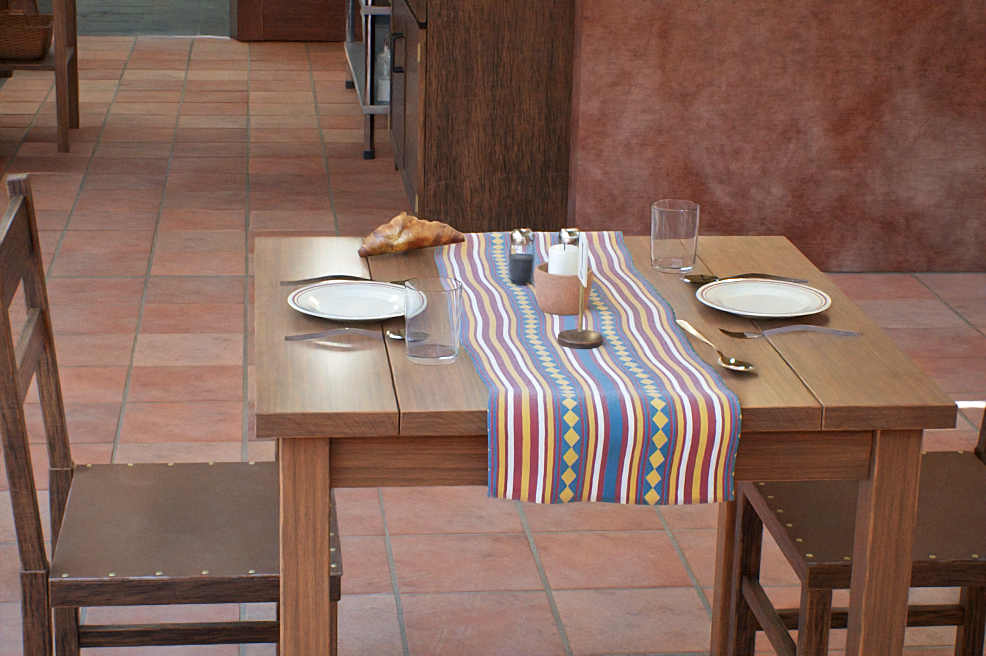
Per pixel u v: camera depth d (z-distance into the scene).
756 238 3.246
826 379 2.541
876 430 2.494
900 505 2.522
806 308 2.812
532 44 5.887
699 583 3.793
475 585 3.755
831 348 2.670
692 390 2.473
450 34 5.852
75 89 7.796
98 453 4.379
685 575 3.825
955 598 3.755
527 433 2.379
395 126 6.966
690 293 2.916
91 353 5.070
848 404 2.447
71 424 4.555
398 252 3.100
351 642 3.507
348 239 3.170
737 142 5.886
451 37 5.855
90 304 5.502
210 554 2.705
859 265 6.036
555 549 3.931
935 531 2.851
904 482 2.514
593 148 5.842
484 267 3.023
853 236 6.008
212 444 4.451
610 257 3.098
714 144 5.880
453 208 6.000
